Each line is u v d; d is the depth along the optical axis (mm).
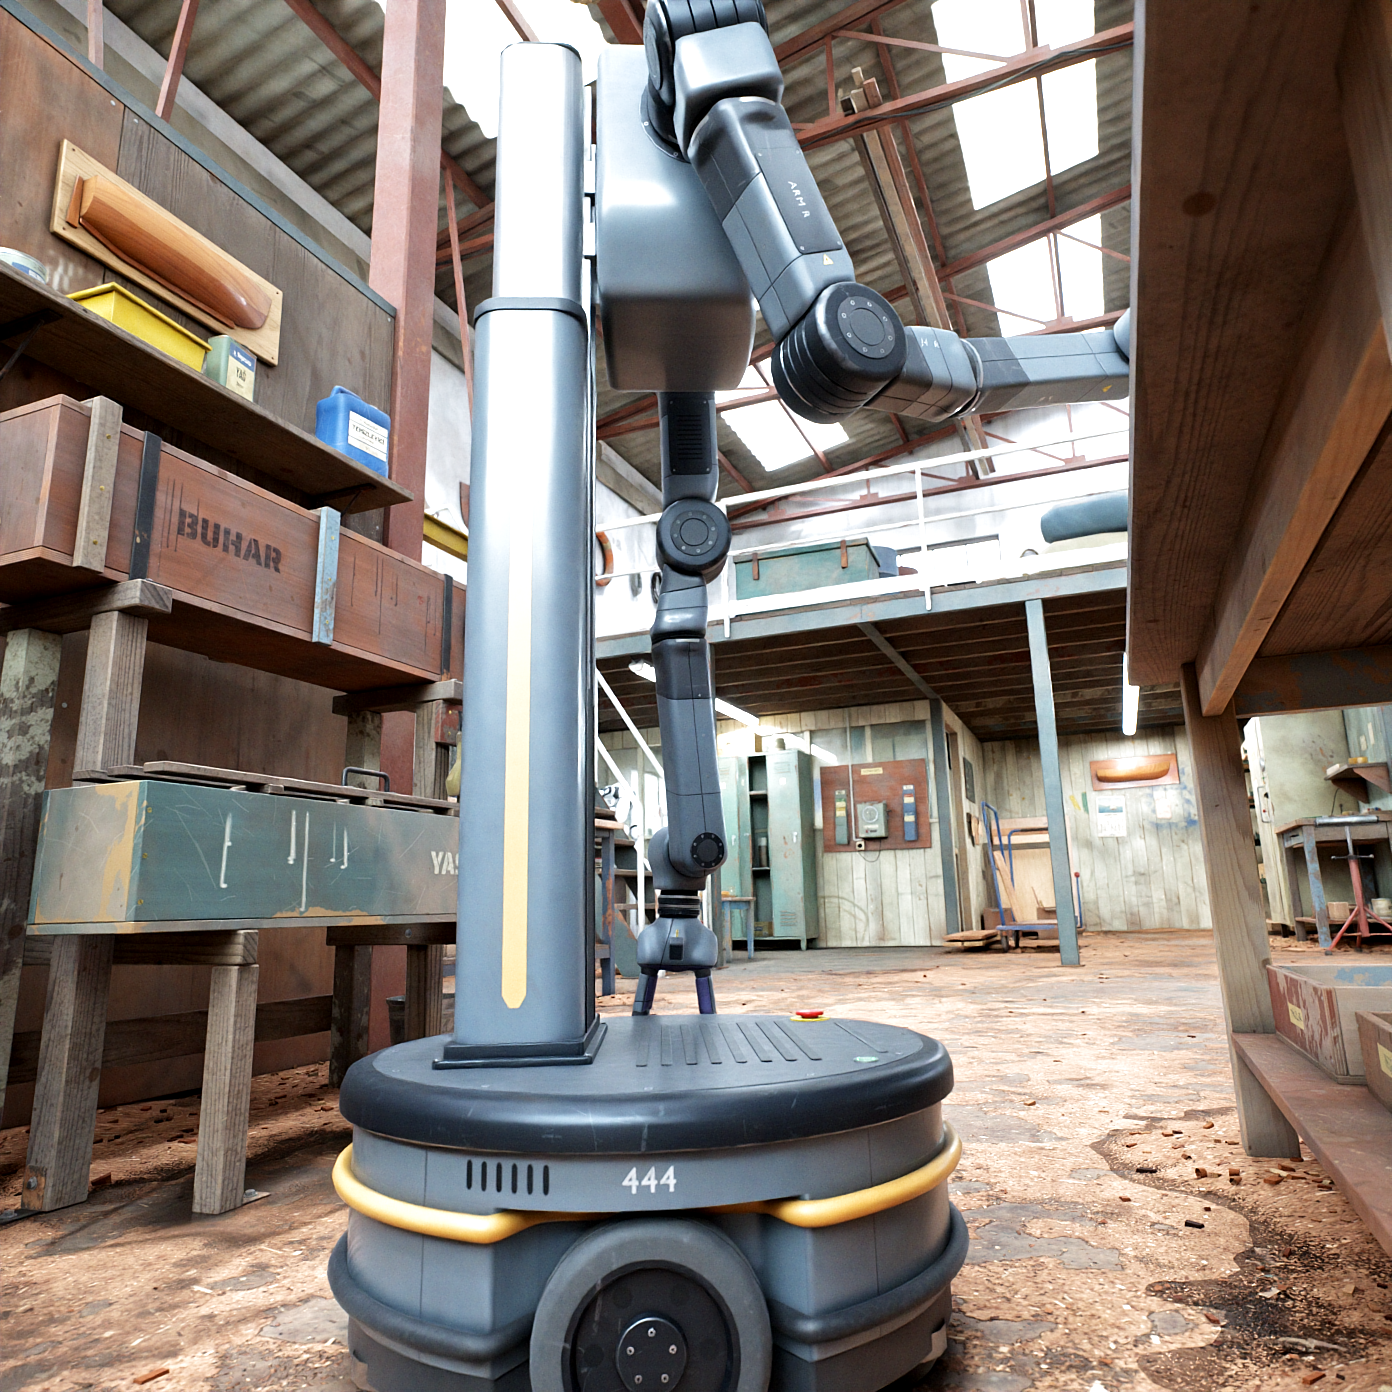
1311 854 6498
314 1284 1079
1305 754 7556
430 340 3344
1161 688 9023
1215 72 447
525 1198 710
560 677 957
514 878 907
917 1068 830
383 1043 2768
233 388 2336
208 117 6479
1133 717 9777
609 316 1100
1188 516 974
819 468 13282
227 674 2446
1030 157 8699
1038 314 11003
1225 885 1507
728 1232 756
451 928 2137
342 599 2057
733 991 4688
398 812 1771
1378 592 1243
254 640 1937
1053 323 9106
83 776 1406
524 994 885
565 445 1014
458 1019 892
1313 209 539
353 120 6938
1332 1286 1001
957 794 9779
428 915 1816
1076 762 11218
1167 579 1168
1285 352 681
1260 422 782
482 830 917
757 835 9434
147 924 1288
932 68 7529
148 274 2326
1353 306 526
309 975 2584
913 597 6420
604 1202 701
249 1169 1569
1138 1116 1783
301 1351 914
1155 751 10922
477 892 906
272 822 1501
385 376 3148
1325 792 7455
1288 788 7555
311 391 2827
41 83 2157
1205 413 765
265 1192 1431
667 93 987
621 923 5858
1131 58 7852
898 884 8843
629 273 1059
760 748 9464
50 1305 1045
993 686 8725
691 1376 688
